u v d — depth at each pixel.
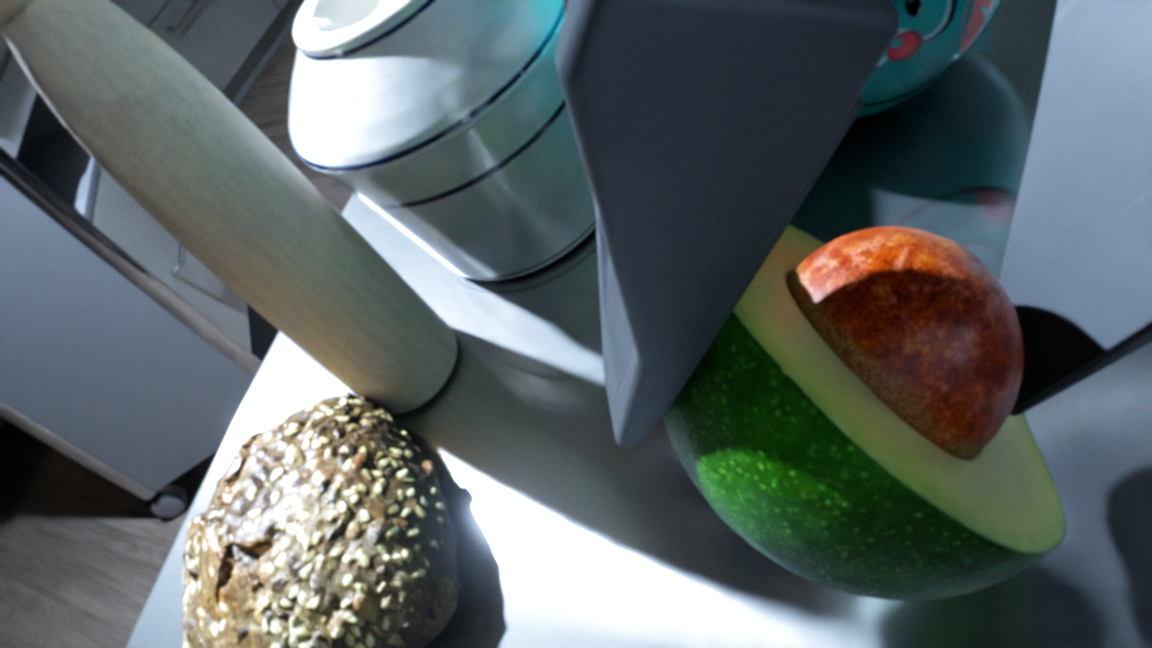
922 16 0.224
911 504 0.090
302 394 0.332
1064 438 0.201
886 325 0.107
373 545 0.234
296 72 0.269
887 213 0.264
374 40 0.243
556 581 0.240
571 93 0.054
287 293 0.247
